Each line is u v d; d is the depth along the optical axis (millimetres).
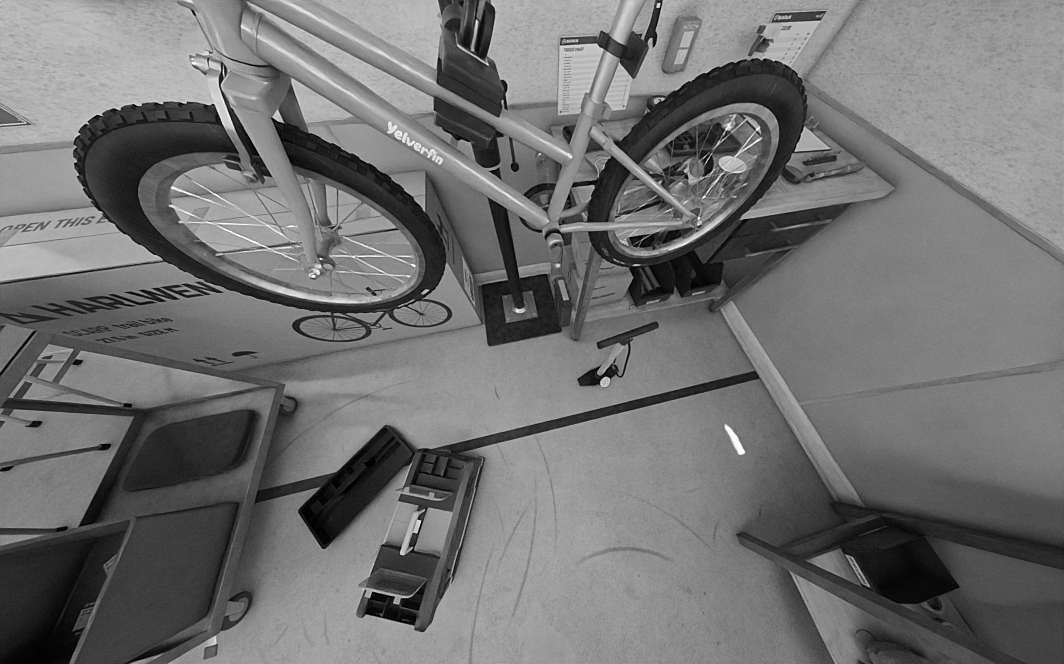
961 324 748
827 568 890
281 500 1121
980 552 794
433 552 864
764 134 454
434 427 1273
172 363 854
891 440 950
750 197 580
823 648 948
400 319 1295
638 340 1521
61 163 741
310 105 751
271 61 249
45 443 1203
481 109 324
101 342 974
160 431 1086
